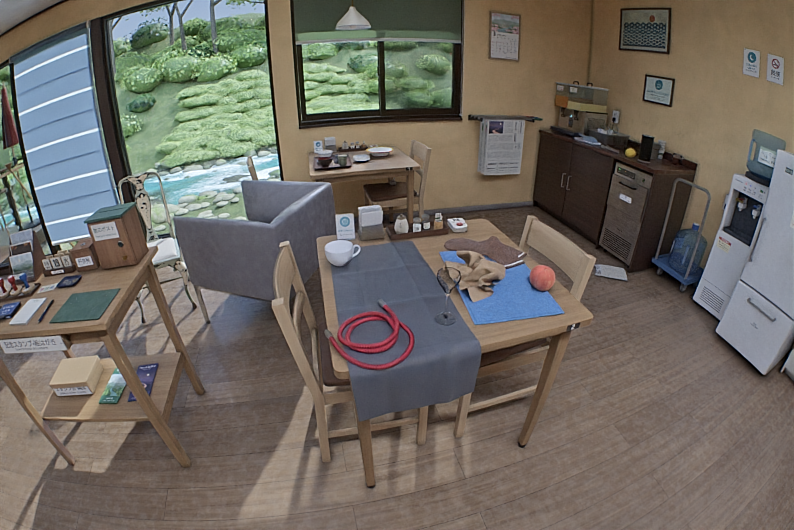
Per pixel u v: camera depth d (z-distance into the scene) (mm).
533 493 1166
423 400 926
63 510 910
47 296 955
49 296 955
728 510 853
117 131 2520
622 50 2703
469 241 1402
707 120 2037
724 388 1433
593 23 2948
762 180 1489
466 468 1293
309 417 1531
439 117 3179
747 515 783
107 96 2339
